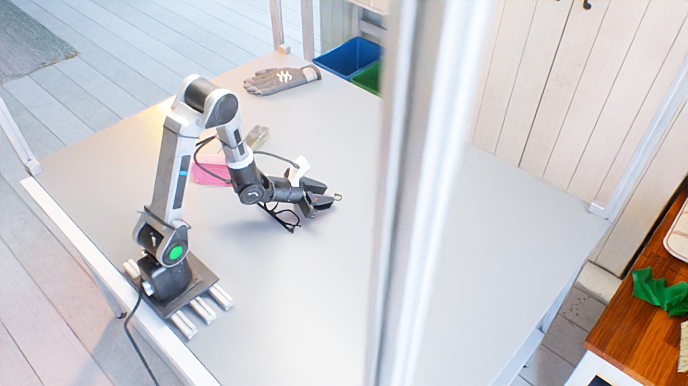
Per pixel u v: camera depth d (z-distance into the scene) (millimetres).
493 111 1922
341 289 1048
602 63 1549
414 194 234
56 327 1794
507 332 976
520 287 1052
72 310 1844
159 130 1444
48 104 2803
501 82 1832
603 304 1863
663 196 1633
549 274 1076
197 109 872
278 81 1585
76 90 2906
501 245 1134
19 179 2357
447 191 251
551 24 1596
